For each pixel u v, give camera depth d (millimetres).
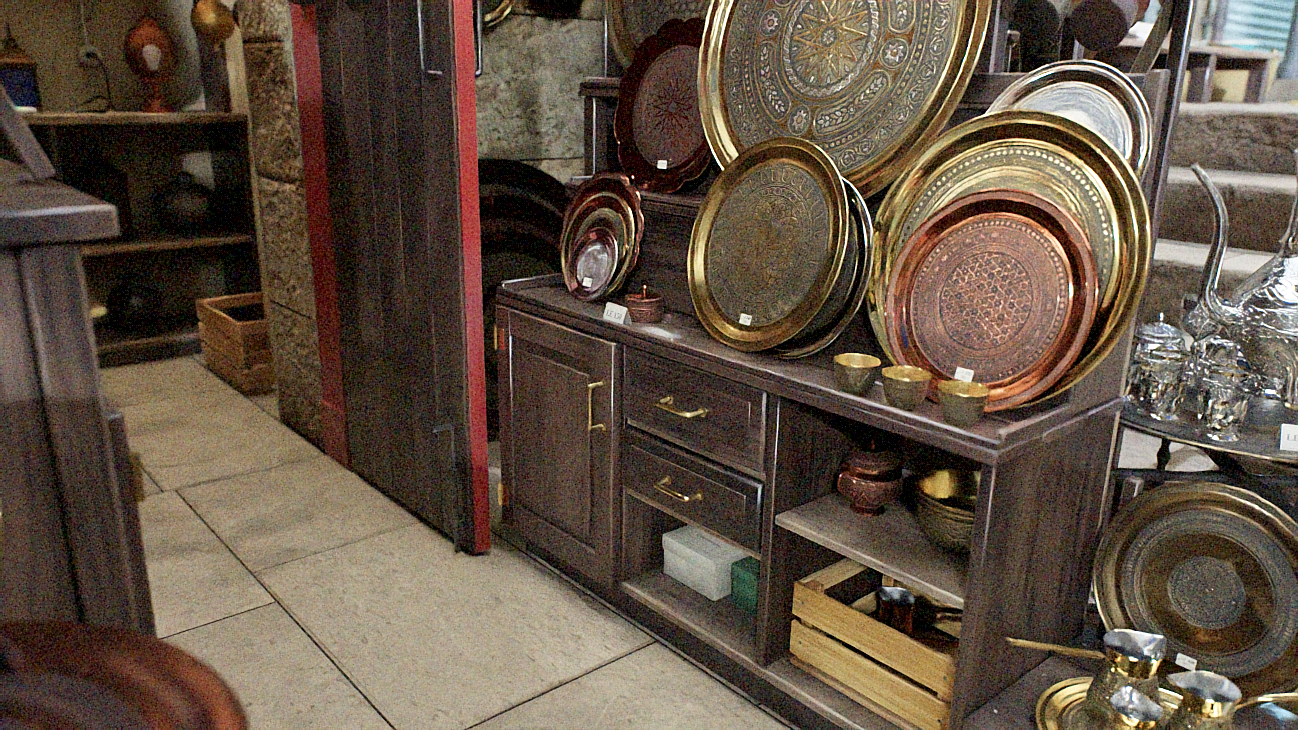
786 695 1550
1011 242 1254
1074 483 1320
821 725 1501
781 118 1678
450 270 1911
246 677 1646
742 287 1569
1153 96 1240
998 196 1267
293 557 2062
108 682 718
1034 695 1308
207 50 3560
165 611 1844
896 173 1488
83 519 887
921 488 1406
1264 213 2643
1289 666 1218
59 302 834
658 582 1805
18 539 869
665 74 1931
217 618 1828
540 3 2696
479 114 2702
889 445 1635
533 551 2088
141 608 989
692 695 1621
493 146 2756
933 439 1199
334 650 1729
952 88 1423
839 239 1416
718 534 1577
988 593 1224
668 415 1598
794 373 1429
